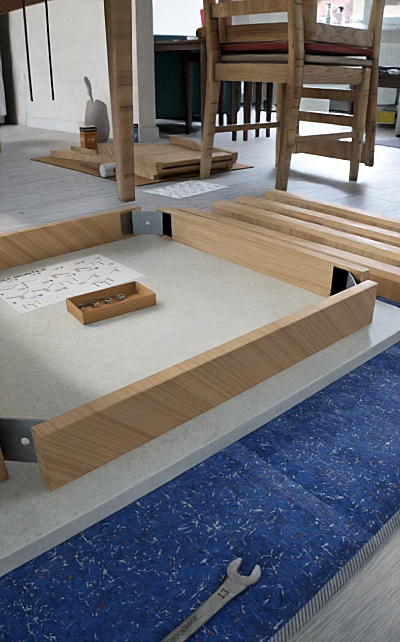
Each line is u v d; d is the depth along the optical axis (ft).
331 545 1.562
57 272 3.407
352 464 1.892
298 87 5.347
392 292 3.195
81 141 9.068
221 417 2.030
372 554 1.542
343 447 1.979
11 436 1.695
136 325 2.730
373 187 6.335
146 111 9.720
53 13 10.765
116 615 1.345
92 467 1.745
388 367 2.505
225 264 3.555
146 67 9.370
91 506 1.608
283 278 3.275
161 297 3.054
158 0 17.213
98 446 1.731
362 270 2.833
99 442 1.727
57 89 11.576
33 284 3.223
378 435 2.042
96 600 1.385
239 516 1.672
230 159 7.087
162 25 17.695
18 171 7.238
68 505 1.608
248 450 1.965
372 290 2.651
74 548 1.544
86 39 10.144
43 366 2.356
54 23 10.853
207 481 1.816
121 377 2.281
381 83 12.867
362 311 2.654
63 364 2.373
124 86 4.960
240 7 5.435
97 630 1.302
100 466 1.773
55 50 11.148
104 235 3.916
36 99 12.473
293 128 5.520
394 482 1.804
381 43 16.066
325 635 1.306
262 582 1.446
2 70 13.468
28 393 2.161
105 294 2.996
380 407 2.211
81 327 2.705
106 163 6.559
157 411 1.868
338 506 1.708
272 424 2.108
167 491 1.770
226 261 3.609
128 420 1.784
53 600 1.378
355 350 2.507
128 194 5.469
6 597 1.378
